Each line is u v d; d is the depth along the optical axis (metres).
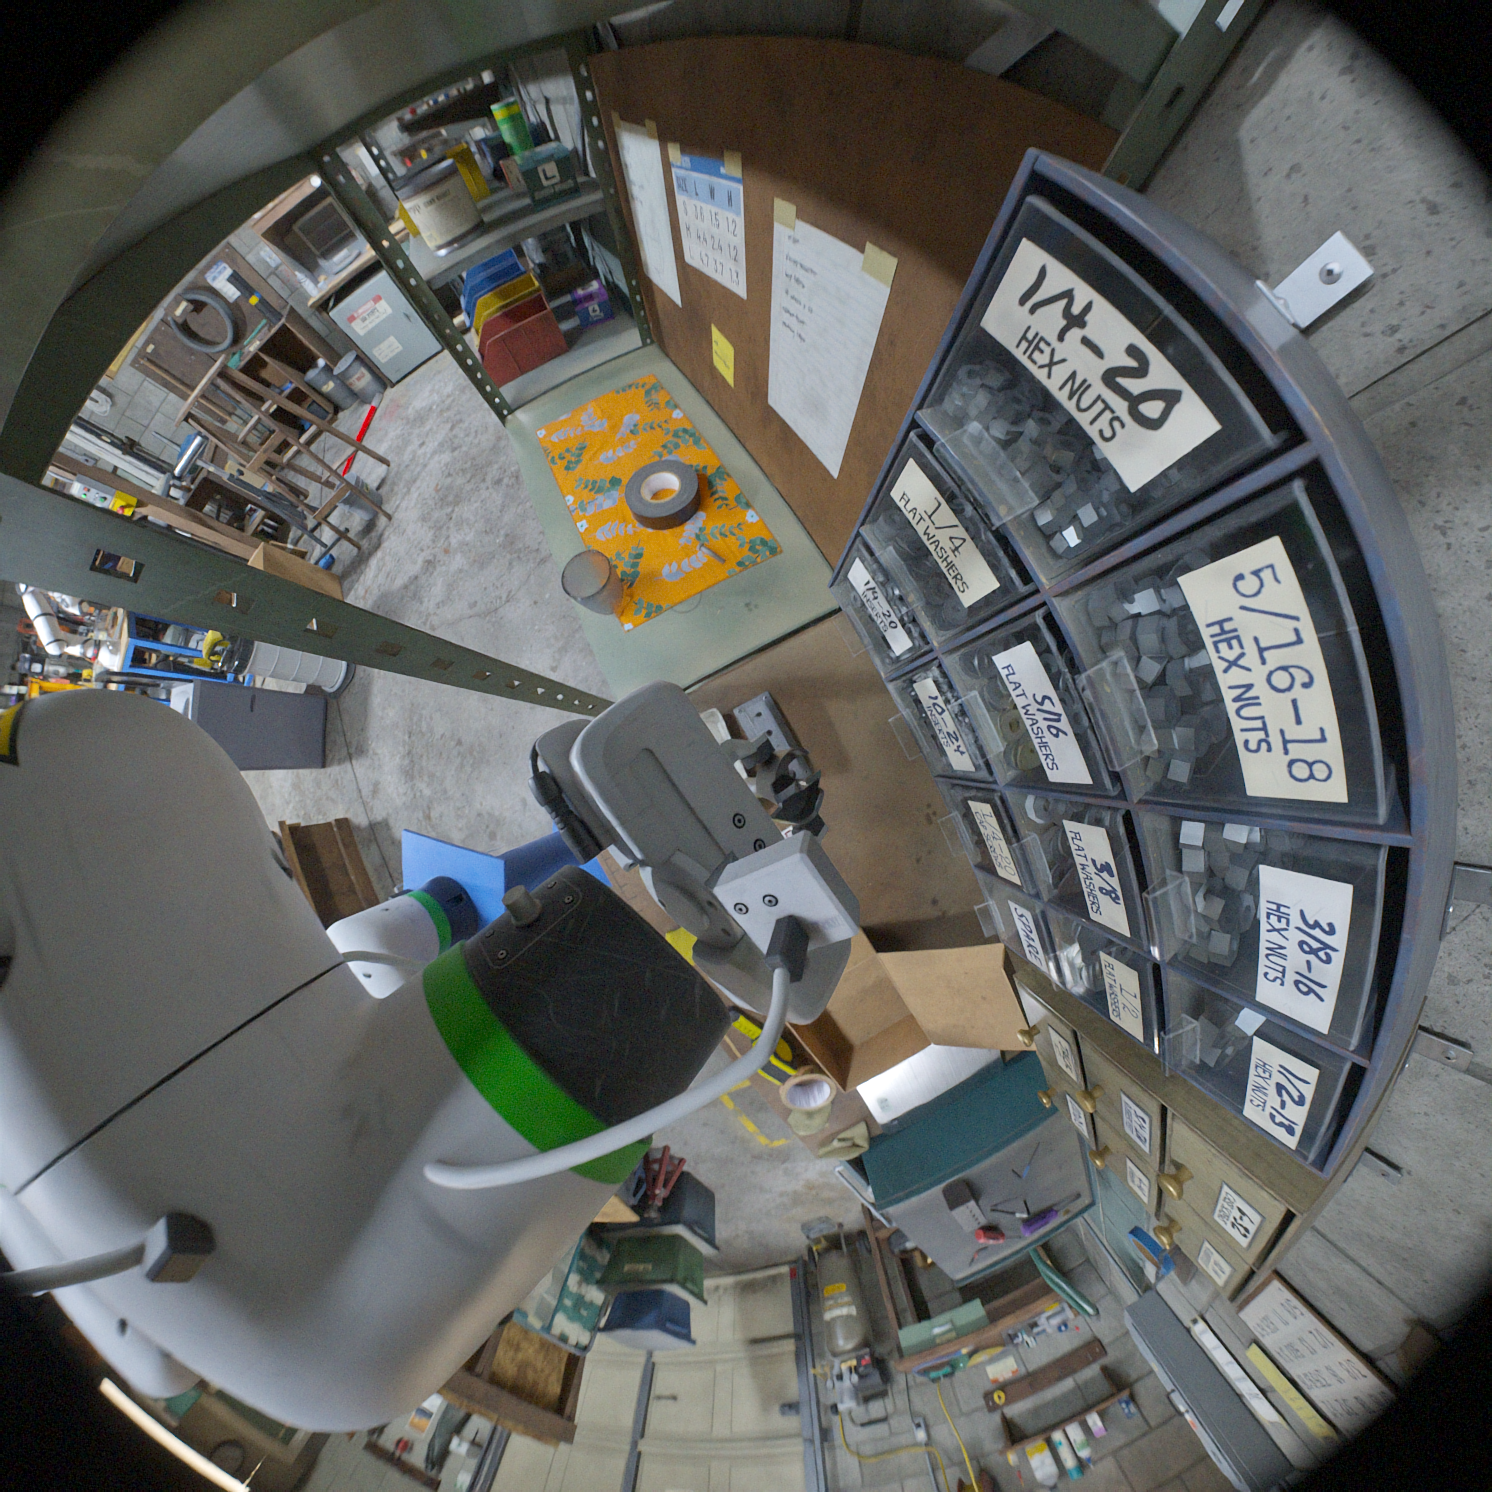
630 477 0.538
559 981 0.078
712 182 0.170
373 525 1.451
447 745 1.378
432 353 1.495
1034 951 0.206
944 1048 0.461
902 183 0.090
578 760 0.133
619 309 0.621
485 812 1.363
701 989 0.095
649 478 0.538
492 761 1.375
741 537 0.575
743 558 0.572
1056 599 0.101
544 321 0.507
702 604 0.570
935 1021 0.390
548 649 1.399
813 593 0.571
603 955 0.087
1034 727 0.136
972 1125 0.421
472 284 0.508
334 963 0.061
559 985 0.077
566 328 0.618
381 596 1.423
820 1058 0.421
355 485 1.237
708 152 0.139
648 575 0.570
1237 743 0.053
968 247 0.101
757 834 0.176
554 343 0.571
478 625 1.408
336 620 0.098
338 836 1.264
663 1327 0.478
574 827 0.131
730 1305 0.951
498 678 0.226
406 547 1.437
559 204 0.271
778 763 0.209
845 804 0.513
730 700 0.521
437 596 1.418
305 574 1.173
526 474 0.588
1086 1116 0.179
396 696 1.392
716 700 0.521
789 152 0.107
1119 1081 0.130
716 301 0.331
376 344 1.176
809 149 0.098
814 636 0.526
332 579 1.371
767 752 0.218
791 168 0.119
